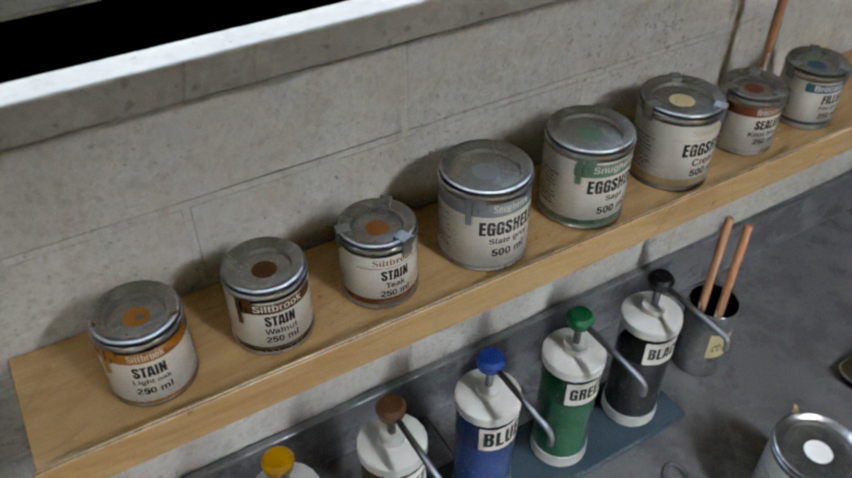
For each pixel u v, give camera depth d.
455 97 0.802
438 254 0.803
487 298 0.756
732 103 0.908
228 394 0.645
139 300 0.655
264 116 0.698
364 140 0.772
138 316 0.641
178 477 0.912
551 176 0.815
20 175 0.613
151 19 0.651
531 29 0.804
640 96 0.861
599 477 1.010
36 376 0.682
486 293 0.751
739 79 0.935
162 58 0.600
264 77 0.641
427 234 0.827
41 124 0.569
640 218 0.818
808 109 0.963
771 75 0.930
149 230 0.702
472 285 0.769
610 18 0.854
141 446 0.626
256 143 0.709
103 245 0.687
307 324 0.708
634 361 0.981
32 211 0.635
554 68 0.853
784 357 1.163
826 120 0.977
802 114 0.969
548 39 0.824
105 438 0.634
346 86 0.725
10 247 0.643
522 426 1.055
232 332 0.717
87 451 0.603
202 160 0.690
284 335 0.690
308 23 0.646
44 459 0.619
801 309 1.238
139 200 0.680
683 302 0.901
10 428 0.746
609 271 1.150
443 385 1.062
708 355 1.103
